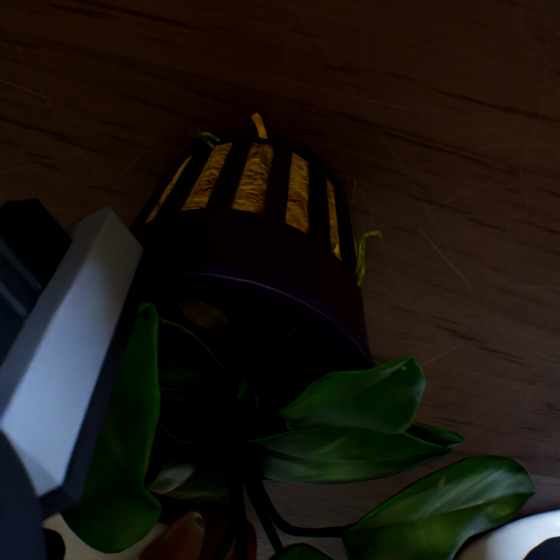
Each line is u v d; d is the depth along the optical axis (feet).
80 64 0.426
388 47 0.400
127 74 0.428
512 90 0.408
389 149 0.444
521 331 0.534
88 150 0.467
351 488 0.693
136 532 0.270
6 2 0.402
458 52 0.397
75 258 0.205
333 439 0.341
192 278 0.326
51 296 0.187
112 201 0.493
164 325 0.312
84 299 0.186
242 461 0.366
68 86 0.437
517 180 0.448
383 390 0.299
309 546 0.262
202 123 0.446
